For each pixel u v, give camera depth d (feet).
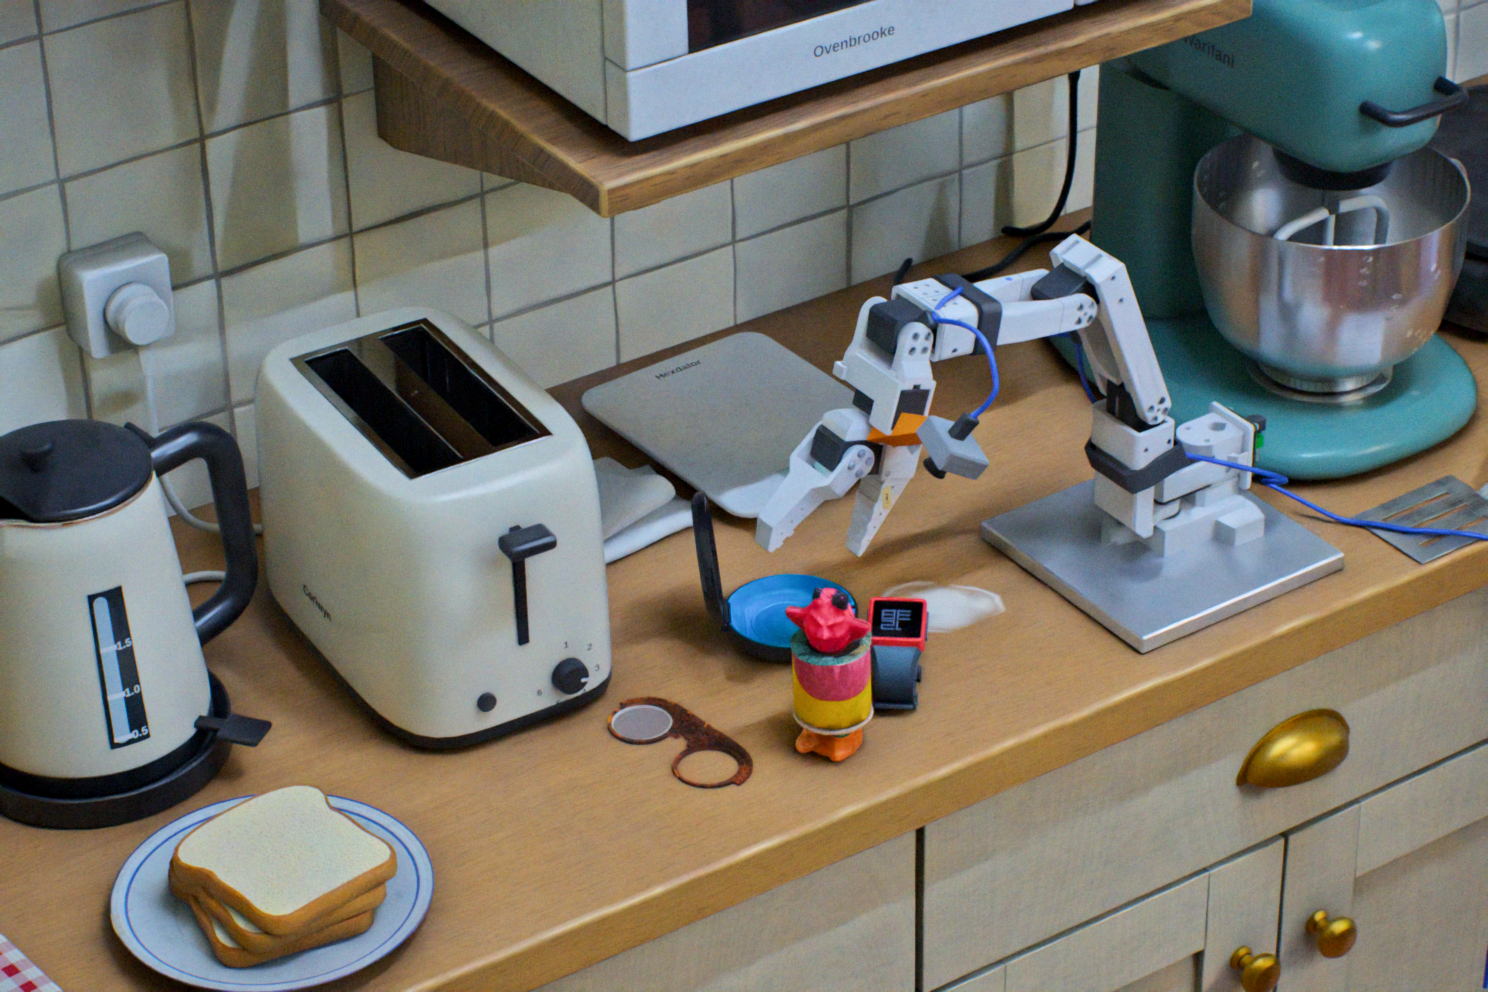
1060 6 7.886
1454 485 8.651
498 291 8.923
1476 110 9.790
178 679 7.641
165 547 7.558
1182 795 8.331
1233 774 8.402
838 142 7.643
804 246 9.413
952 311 7.608
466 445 7.695
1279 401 8.782
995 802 7.977
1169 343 9.032
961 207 9.660
